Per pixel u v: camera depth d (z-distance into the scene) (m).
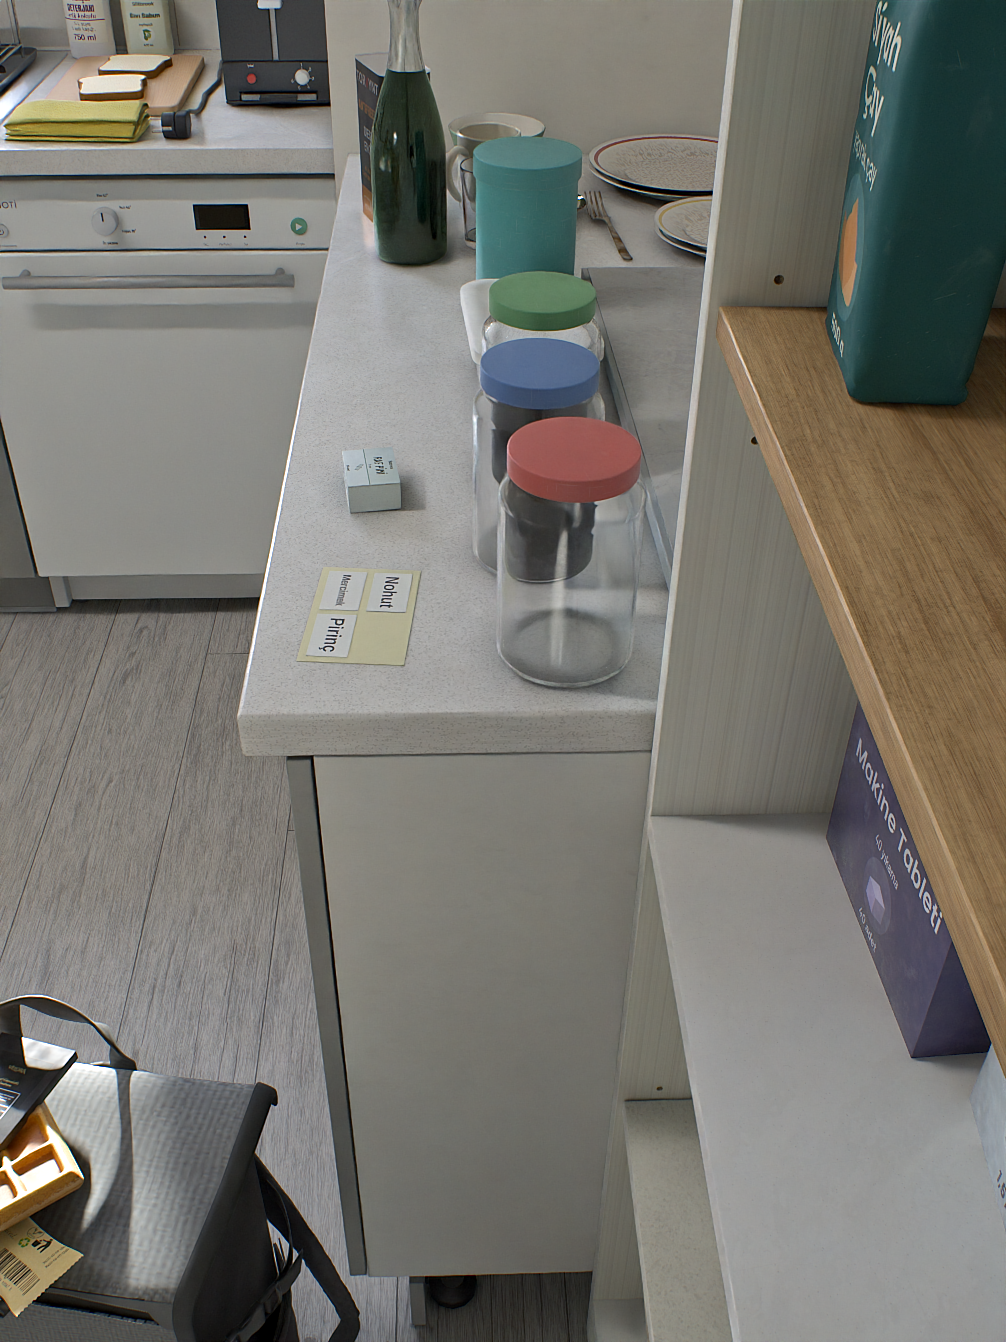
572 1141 1.226
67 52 2.353
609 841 0.979
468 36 1.807
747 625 0.833
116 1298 0.989
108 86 2.067
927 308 0.572
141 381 2.162
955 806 0.396
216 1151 1.056
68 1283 0.996
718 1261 1.034
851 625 0.471
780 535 0.792
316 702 0.904
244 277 2.013
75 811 2.089
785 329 0.675
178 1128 1.074
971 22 0.502
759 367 0.638
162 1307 0.984
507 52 1.821
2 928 1.896
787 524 0.787
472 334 1.208
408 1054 1.133
